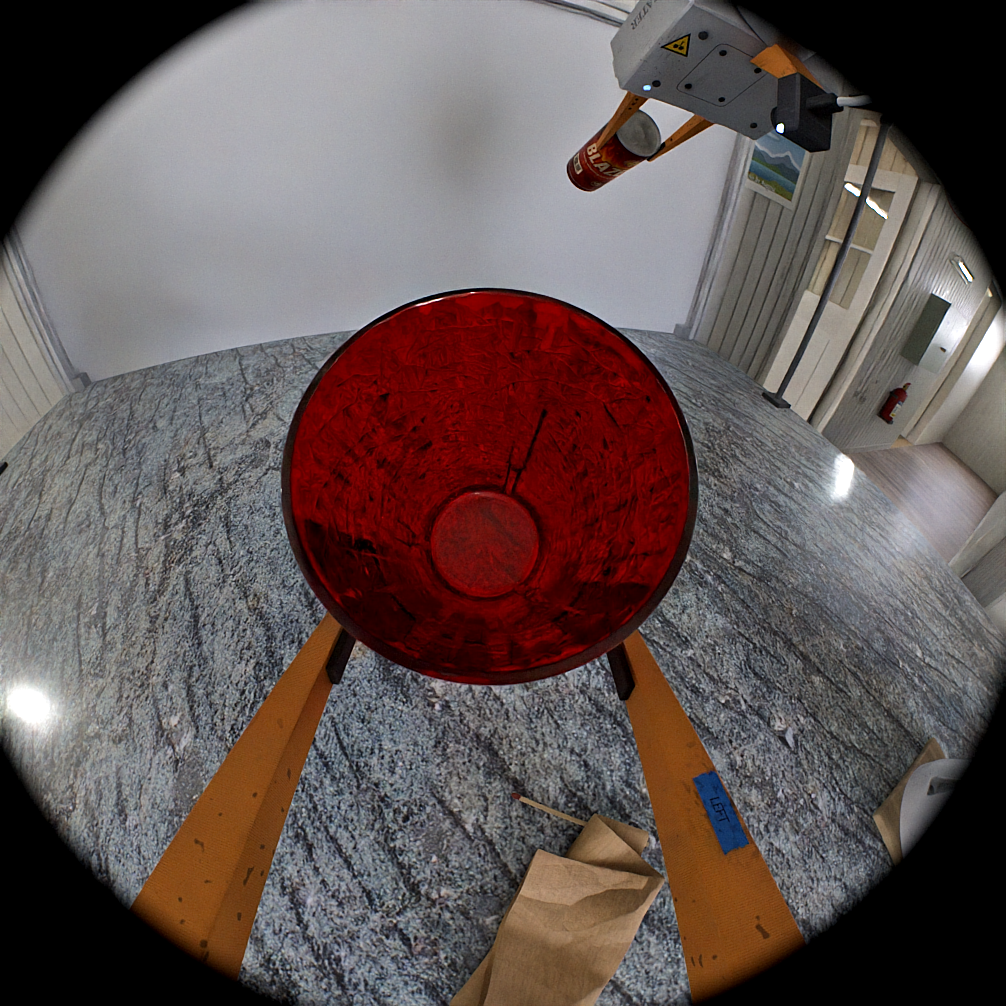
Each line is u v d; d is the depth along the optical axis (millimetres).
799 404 2031
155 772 171
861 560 380
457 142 556
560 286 847
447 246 720
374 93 446
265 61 338
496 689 267
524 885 152
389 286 754
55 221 356
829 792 183
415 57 409
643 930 133
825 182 772
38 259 383
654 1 92
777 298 1138
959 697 212
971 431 2663
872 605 324
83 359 585
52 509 332
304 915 130
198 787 174
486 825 191
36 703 167
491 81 470
